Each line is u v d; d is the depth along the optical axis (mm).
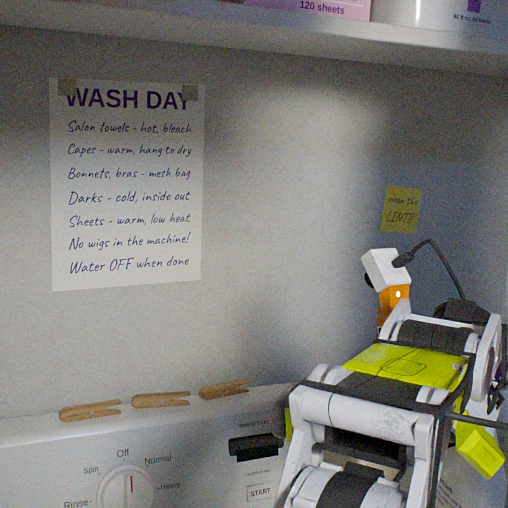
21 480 828
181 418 919
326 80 1148
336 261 1221
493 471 581
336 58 1132
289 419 651
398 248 1274
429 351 526
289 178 1151
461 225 1328
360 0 841
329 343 1247
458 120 1280
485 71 1205
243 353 1174
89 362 1062
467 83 1273
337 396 414
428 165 1269
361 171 1209
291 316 1202
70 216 1008
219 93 1072
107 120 1006
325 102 1154
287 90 1121
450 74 1253
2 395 1014
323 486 407
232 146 1098
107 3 685
